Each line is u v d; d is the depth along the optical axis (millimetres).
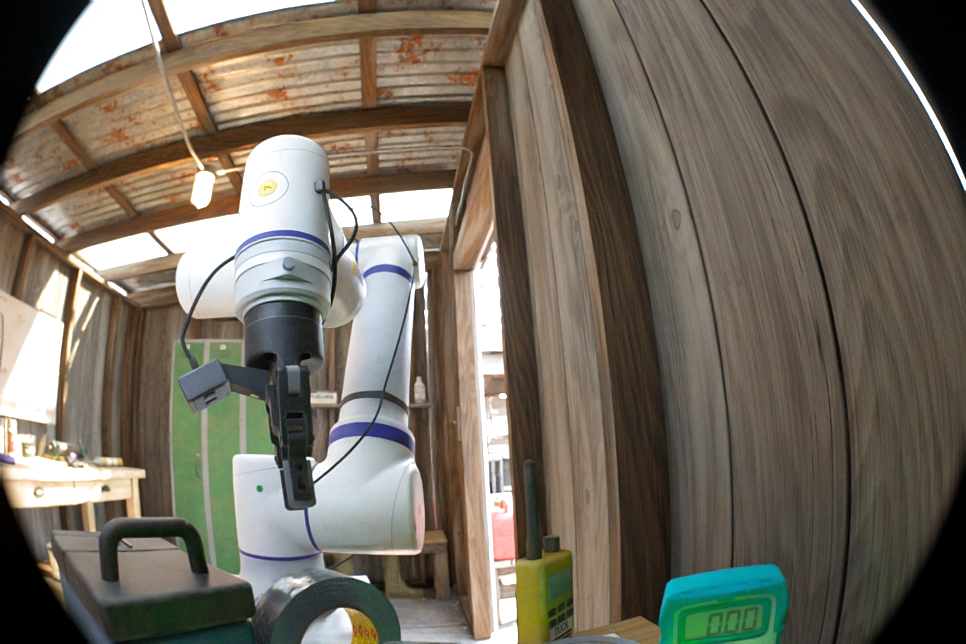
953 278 185
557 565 375
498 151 1470
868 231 274
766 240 417
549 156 1135
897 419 241
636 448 613
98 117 1352
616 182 730
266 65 1504
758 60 375
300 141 421
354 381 809
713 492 501
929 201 200
